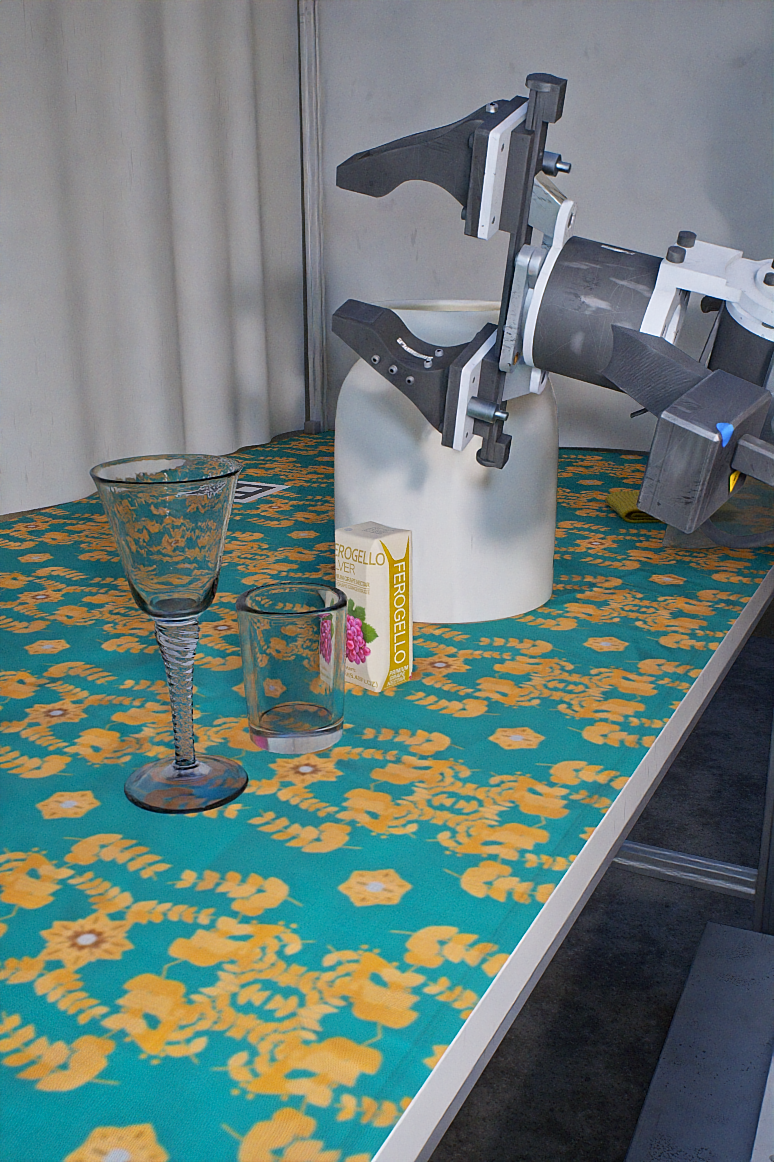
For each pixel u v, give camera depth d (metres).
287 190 1.635
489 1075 1.515
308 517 1.205
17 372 1.204
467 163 0.454
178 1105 0.391
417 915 0.499
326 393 1.718
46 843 0.560
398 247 1.640
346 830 0.571
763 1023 0.891
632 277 0.453
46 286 1.214
